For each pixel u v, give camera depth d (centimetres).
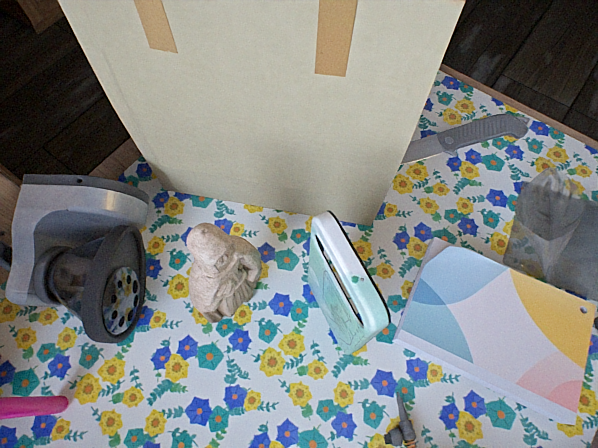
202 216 41.2
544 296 35.7
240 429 33.0
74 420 33.3
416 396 34.0
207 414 33.5
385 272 38.6
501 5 178.4
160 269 38.8
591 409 33.5
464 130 44.5
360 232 40.3
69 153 146.4
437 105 47.1
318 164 32.2
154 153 35.8
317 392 34.1
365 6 20.1
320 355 35.4
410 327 34.6
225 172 36.2
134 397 34.0
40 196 32.8
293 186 36.0
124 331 34.5
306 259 39.2
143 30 24.3
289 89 25.9
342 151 30.0
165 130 32.1
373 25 20.9
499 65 163.3
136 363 35.2
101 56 26.3
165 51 25.2
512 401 33.8
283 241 40.0
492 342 34.0
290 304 37.3
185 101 28.7
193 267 27.2
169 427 33.1
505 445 32.4
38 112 154.3
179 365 35.1
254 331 36.3
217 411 33.6
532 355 33.6
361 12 20.5
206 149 33.6
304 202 38.6
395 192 42.2
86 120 152.6
